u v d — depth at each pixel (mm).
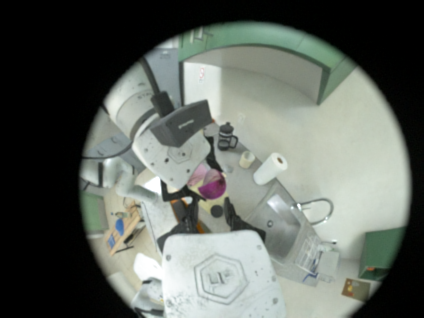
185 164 95
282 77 112
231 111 470
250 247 61
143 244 454
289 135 365
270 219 686
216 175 163
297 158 423
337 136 174
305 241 541
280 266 388
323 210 456
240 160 533
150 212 316
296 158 428
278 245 592
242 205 472
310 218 611
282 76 104
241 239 66
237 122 496
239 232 72
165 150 63
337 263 288
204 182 186
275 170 387
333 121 148
